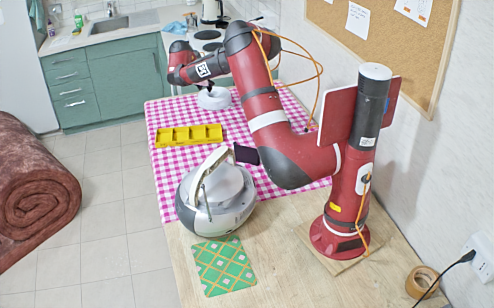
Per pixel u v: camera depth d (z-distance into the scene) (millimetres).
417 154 1089
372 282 1073
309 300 1033
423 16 893
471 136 844
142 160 2843
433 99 940
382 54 1135
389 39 1077
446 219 996
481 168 826
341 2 1292
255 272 1113
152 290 1950
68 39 2636
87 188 2583
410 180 1150
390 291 1043
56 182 2105
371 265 1124
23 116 2822
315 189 1401
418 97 1011
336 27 1379
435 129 982
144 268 2065
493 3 659
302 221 1277
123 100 3038
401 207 1227
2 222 1829
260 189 1400
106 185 2614
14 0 2203
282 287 1070
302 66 1816
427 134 1023
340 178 1037
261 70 979
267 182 1430
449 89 889
